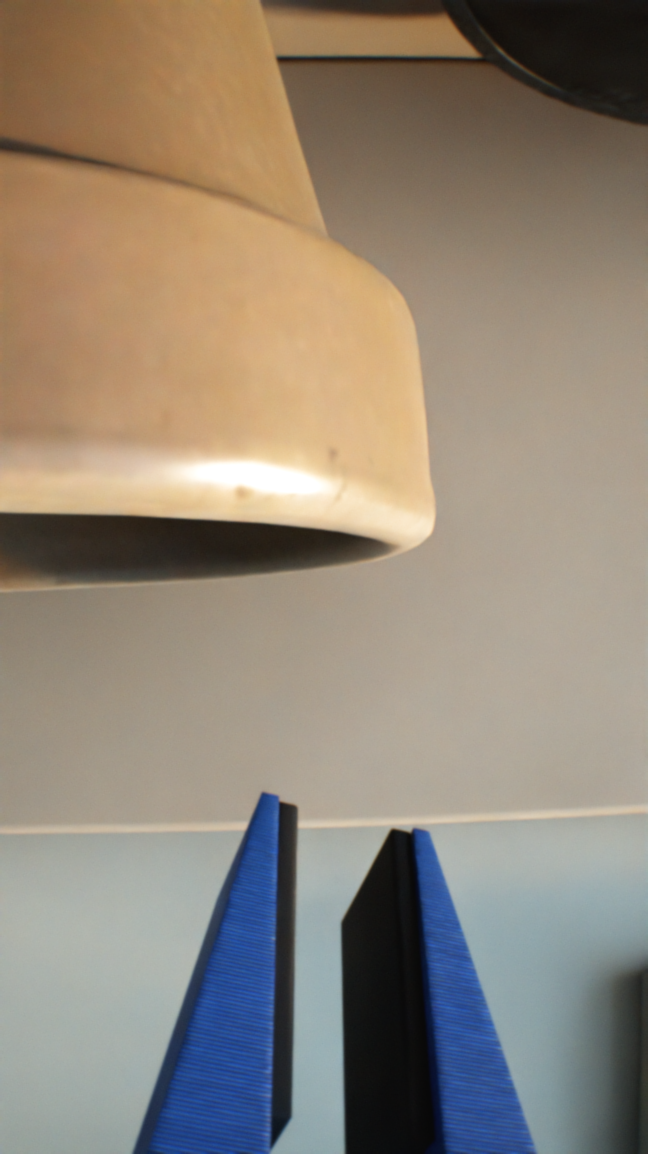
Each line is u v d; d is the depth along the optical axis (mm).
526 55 160
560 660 200
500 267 202
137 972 217
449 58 204
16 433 69
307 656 198
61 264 71
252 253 81
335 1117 217
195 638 198
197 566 162
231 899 91
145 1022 216
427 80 203
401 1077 84
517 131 203
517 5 145
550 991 219
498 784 198
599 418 202
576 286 202
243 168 93
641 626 200
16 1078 215
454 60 204
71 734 196
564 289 202
